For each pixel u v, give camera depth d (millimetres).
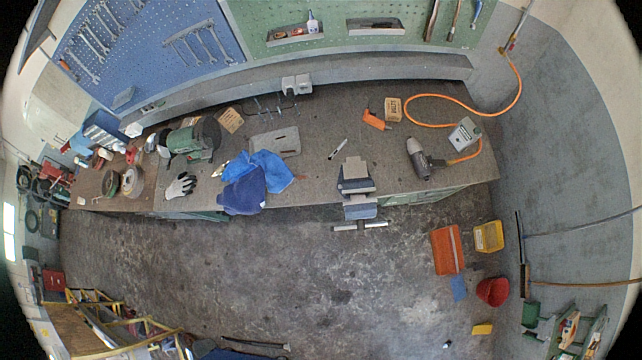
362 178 788
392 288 1511
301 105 1066
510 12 533
